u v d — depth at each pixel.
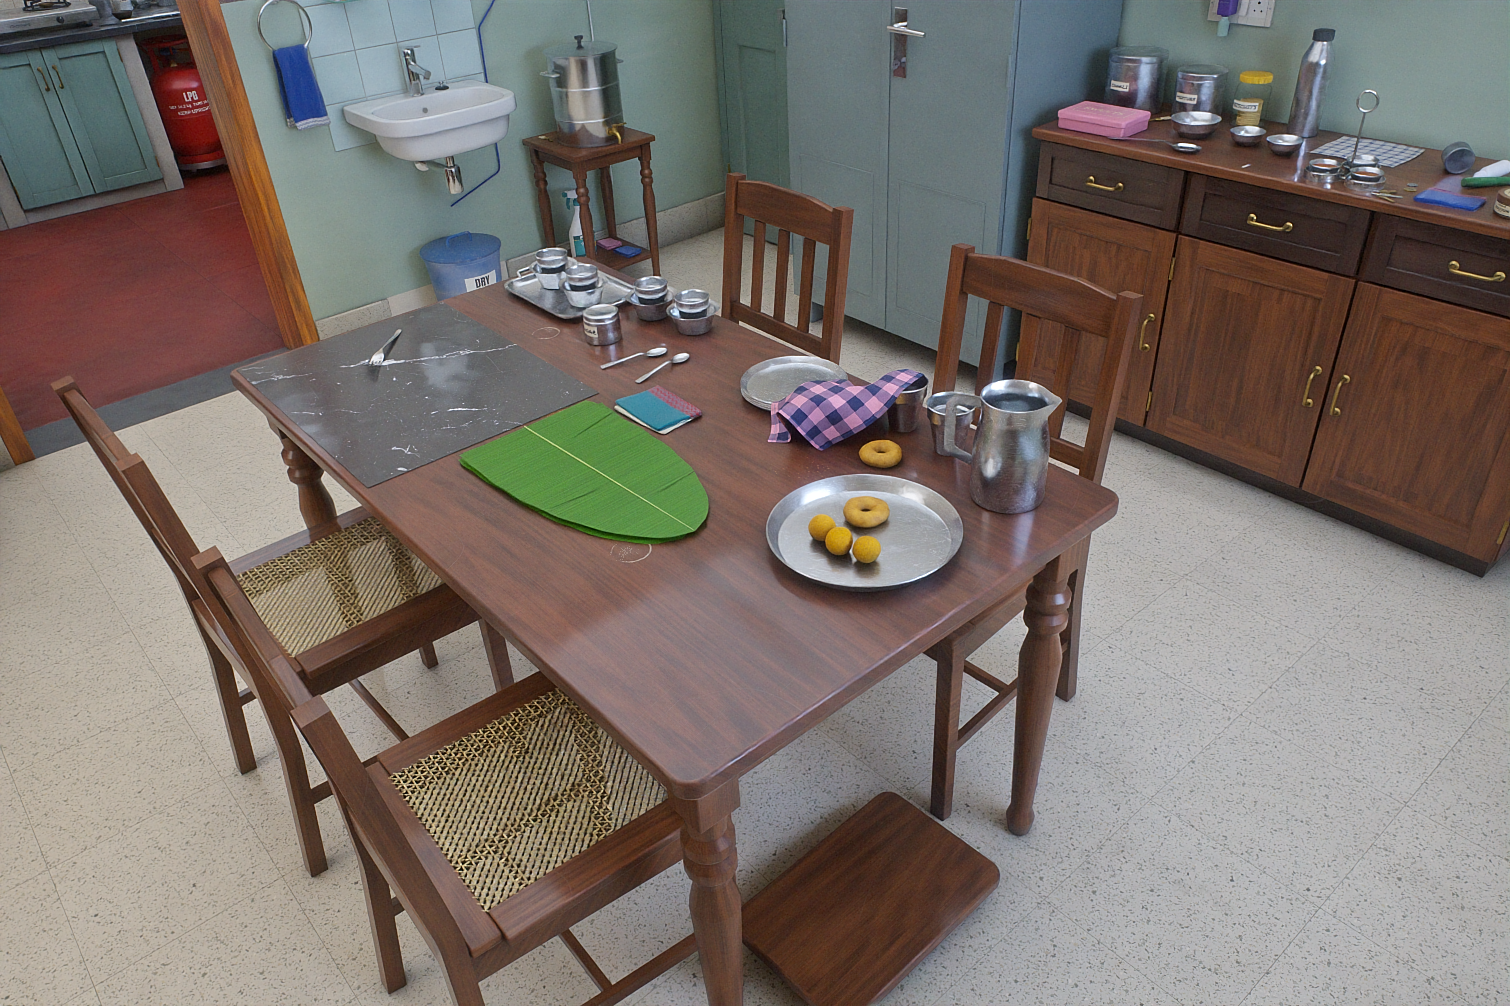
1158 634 2.530
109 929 2.004
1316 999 1.778
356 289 3.958
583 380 2.069
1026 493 1.613
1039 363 3.347
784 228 2.463
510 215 4.246
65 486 3.334
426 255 3.909
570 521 1.673
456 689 2.493
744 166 4.681
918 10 3.083
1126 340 1.899
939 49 3.082
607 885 1.520
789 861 2.054
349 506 3.160
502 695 1.795
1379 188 2.452
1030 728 1.905
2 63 5.150
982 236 3.229
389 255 3.989
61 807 2.257
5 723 2.474
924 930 1.839
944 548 1.565
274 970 1.917
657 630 1.451
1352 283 2.533
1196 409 2.984
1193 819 2.088
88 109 5.451
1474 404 2.438
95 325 4.369
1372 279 2.498
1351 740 2.233
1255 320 2.752
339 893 2.045
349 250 3.885
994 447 1.584
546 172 4.274
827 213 2.345
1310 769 2.176
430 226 4.048
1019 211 3.209
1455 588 2.613
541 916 1.440
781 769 2.245
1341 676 2.387
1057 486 1.689
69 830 2.204
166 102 5.801
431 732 1.732
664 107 4.511
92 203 5.638
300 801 1.986
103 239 5.244
